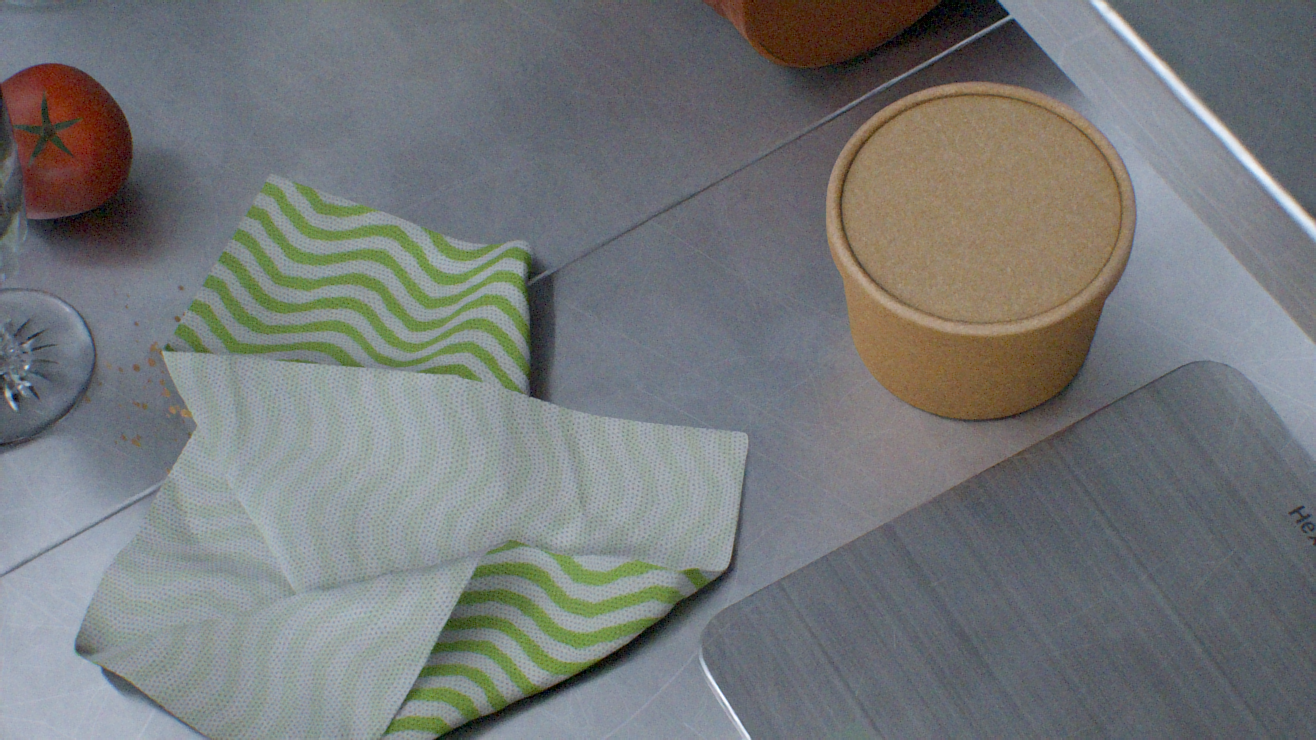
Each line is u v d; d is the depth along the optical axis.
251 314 1.150
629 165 1.183
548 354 1.135
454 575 1.054
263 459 1.101
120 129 1.156
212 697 1.048
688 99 1.200
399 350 1.132
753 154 1.183
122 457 1.119
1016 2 0.572
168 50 1.228
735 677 1.029
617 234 1.166
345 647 1.050
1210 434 1.073
